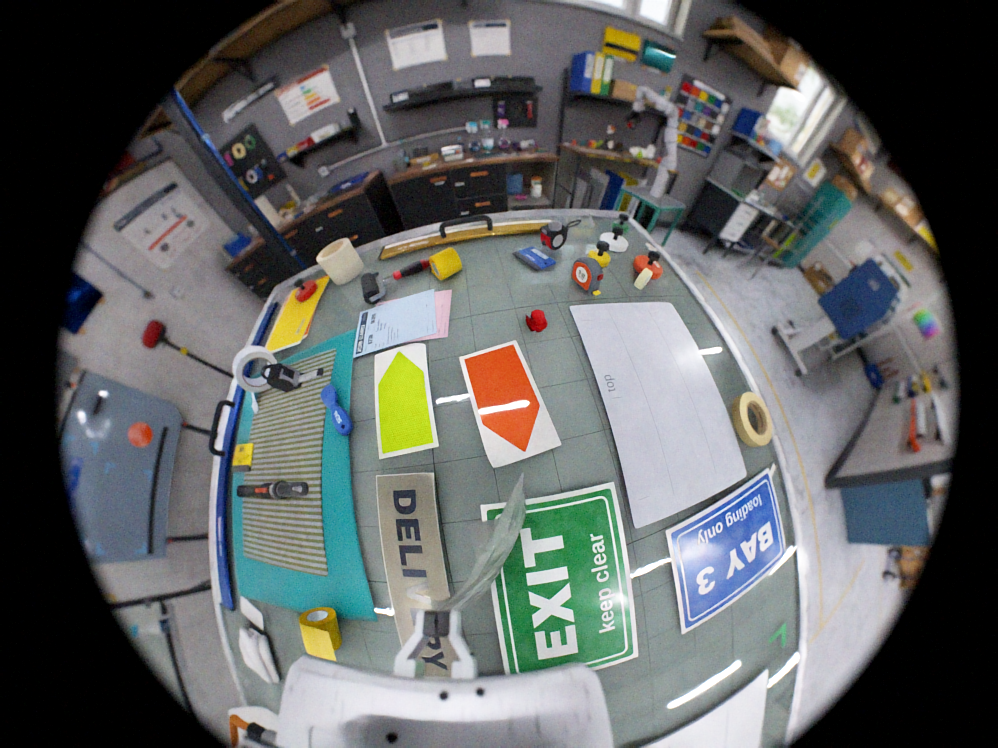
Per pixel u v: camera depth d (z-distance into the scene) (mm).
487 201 1438
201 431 766
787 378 1276
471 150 1228
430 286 493
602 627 201
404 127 1020
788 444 1035
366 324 441
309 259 1374
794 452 999
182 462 659
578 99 946
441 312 440
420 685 56
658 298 461
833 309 735
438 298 458
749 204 1206
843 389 1151
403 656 73
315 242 1265
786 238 1544
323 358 409
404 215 1387
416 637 86
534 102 980
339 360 406
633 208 1715
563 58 621
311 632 149
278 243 511
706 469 287
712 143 1049
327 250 462
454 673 68
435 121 1041
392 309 453
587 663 175
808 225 1344
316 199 1152
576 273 437
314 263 1431
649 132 1144
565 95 895
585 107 1010
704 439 308
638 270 477
